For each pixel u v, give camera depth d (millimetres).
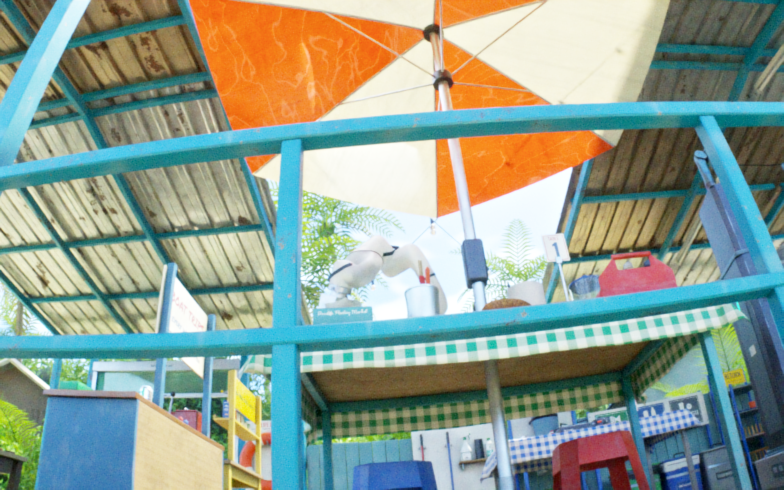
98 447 2006
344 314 1453
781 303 842
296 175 1024
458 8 2347
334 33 2315
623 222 5053
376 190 3043
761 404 1544
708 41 3437
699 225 4830
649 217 5022
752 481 4609
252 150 1091
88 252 4791
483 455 4850
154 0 2808
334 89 2581
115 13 2861
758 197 4918
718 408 1236
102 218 4446
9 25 2756
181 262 5012
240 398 3767
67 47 2931
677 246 5469
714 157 1045
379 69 2602
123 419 2077
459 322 852
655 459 4853
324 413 1897
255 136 1076
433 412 1947
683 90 3828
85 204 4290
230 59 2181
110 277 5124
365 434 1916
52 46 1464
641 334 1305
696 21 3260
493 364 1644
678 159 4424
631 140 4225
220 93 2291
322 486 4894
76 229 4525
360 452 5071
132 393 2121
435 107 2792
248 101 2399
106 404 2111
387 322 857
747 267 1625
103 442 2019
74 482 1918
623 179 4621
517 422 5101
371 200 3077
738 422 4543
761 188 4705
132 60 3210
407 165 2994
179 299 2876
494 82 2676
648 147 4295
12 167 1075
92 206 4322
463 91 2724
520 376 1836
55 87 3324
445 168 3055
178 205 4415
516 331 876
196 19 1970
